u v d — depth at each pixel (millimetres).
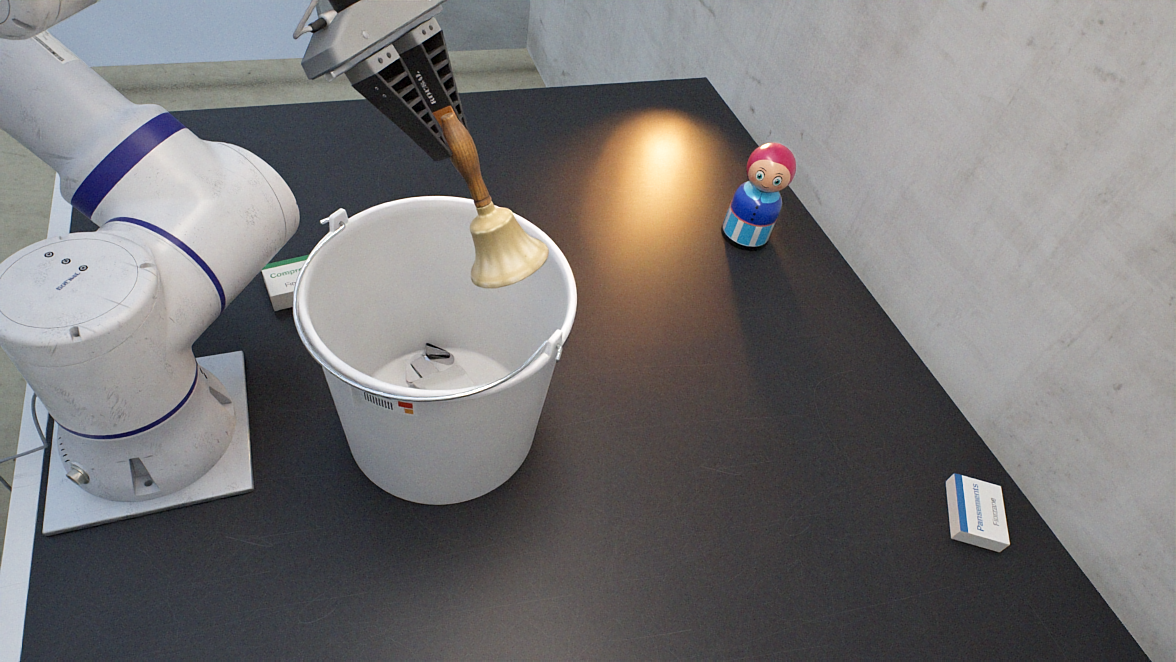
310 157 1380
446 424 799
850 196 1478
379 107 623
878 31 1337
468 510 971
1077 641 974
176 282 818
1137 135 948
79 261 772
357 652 840
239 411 1004
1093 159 1006
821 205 1568
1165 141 918
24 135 825
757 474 1071
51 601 829
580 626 895
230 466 951
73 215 1203
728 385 1170
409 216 936
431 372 1088
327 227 1268
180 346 837
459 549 935
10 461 1792
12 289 737
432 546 932
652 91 1699
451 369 1083
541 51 3177
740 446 1098
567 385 1125
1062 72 1028
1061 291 1082
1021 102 1094
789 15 1567
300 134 1419
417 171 1398
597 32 2564
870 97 1382
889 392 1209
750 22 1704
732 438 1105
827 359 1237
